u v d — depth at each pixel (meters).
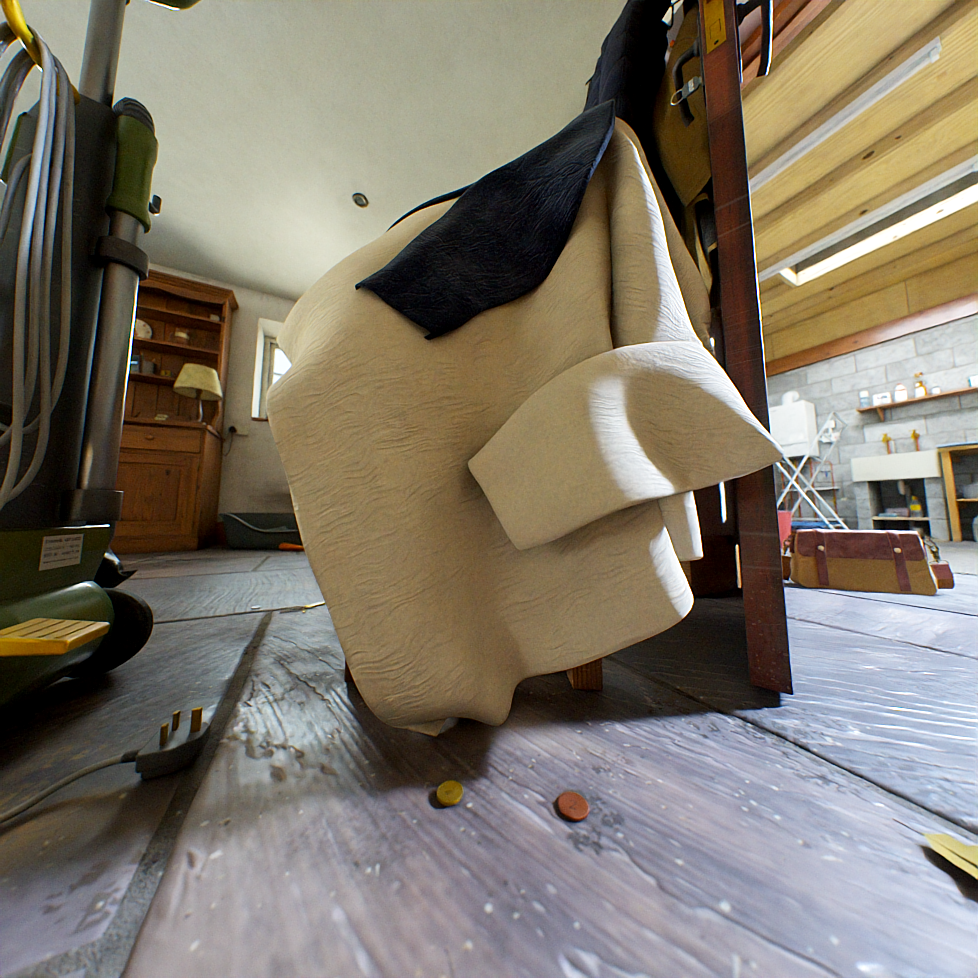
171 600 0.929
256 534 2.193
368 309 0.408
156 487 2.068
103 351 0.426
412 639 0.357
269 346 3.115
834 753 0.341
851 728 0.381
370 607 0.360
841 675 0.506
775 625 0.441
